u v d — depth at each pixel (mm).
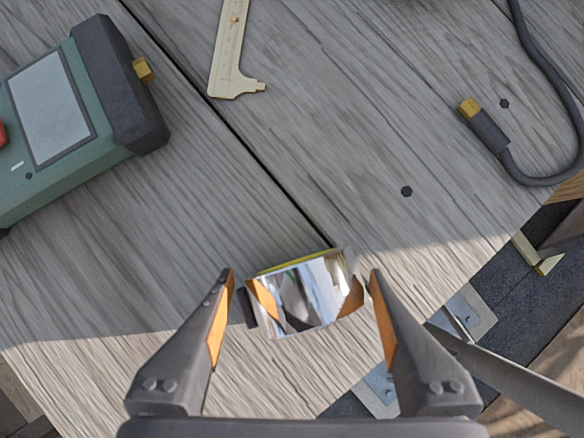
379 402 969
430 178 210
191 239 204
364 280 205
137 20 229
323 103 213
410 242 207
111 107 175
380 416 966
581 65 221
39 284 199
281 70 214
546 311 1053
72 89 177
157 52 214
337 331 201
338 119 212
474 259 207
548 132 216
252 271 203
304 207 208
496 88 217
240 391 197
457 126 214
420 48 218
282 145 210
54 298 199
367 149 211
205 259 203
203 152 209
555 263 1040
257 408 196
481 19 222
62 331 197
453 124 214
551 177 205
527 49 216
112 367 196
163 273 202
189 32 216
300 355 199
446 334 652
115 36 183
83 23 179
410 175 210
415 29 219
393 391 967
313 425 83
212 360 125
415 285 205
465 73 218
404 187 209
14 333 196
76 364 196
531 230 1076
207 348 121
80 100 176
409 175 210
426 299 204
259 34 216
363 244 206
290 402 197
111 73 177
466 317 990
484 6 223
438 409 94
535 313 1052
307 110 212
